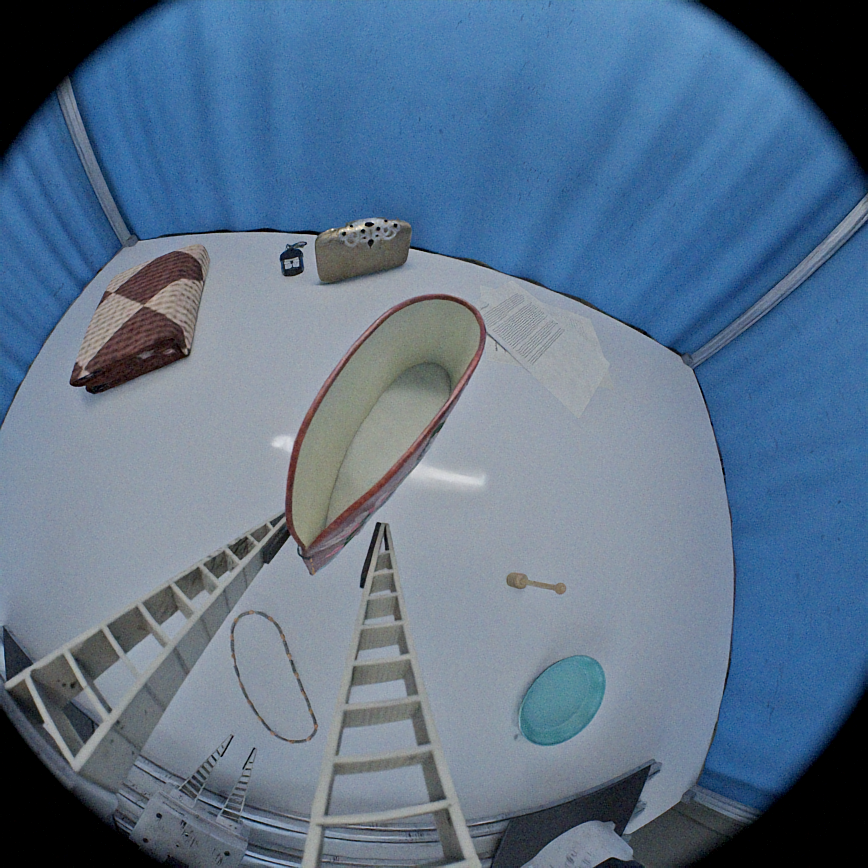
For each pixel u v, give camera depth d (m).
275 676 0.224
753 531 0.374
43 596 0.132
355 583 0.292
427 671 0.262
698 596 0.354
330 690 0.231
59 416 0.249
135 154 0.234
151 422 0.304
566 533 0.364
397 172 0.405
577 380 0.485
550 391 0.460
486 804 0.172
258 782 0.142
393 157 0.374
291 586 0.275
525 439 0.411
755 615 0.289
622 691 0.268
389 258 0.467
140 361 0.299
